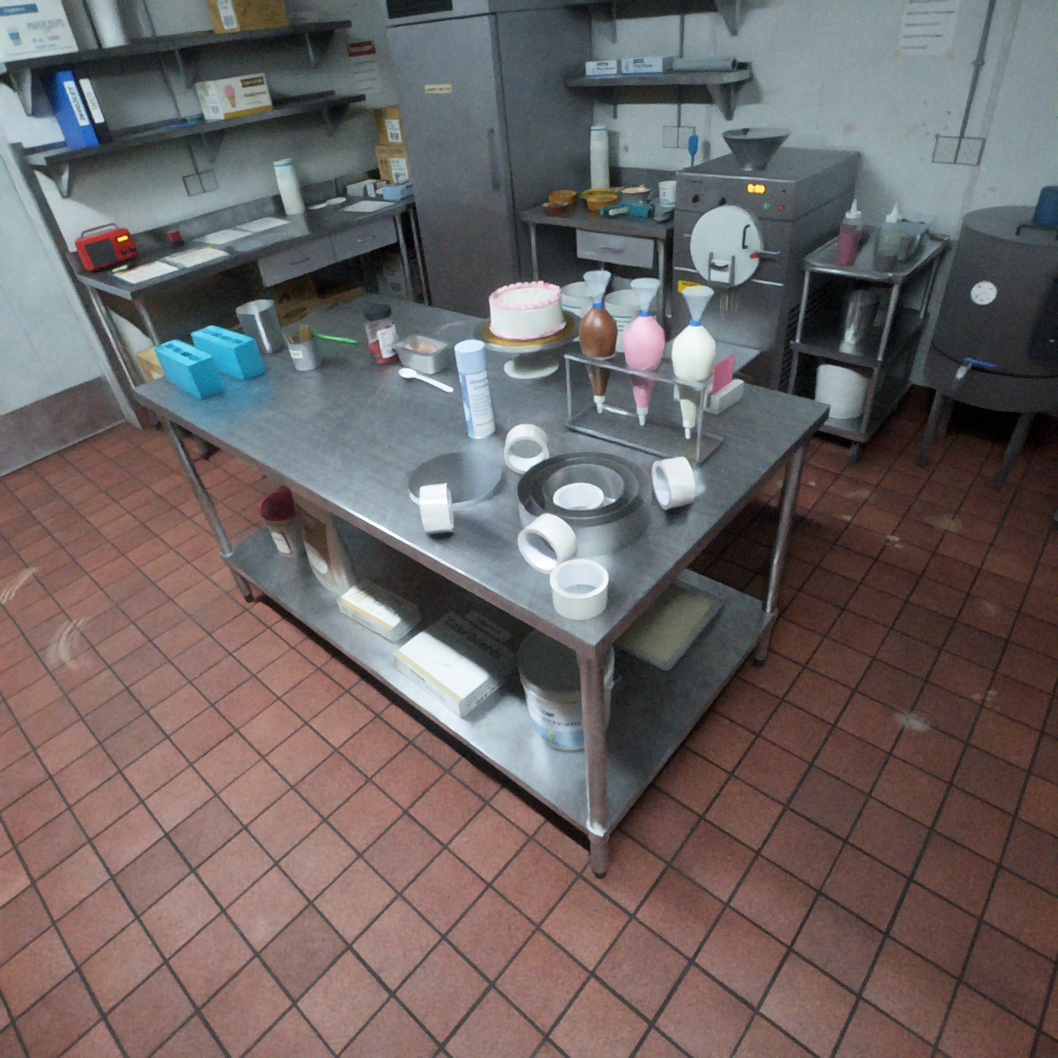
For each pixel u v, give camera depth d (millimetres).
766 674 2080
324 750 1998
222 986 1503
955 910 1493
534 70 3158
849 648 2130
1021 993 1348
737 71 2905
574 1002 1425
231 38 3164
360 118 4130
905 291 3023
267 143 3764
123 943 1590
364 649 1982
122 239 3265
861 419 2941
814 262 2579
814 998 1387
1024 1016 1316
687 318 3062
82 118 2854
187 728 2102
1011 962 1396
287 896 1658
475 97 3124
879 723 1904
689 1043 1346
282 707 2140
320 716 2099
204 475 3350
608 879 1629
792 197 2491
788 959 1452
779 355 2918
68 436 3709
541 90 3236
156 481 3352
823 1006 1373
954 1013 1336
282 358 2088
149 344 3677
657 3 3068
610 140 3592
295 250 3430
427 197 3673
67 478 3459
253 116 3378
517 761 1641
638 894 1595
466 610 1976
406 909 1612
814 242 2779
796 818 1707
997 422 3037
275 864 1730
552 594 1097
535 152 3354
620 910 1569
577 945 1516
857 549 2498
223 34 3132
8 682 2323
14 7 2551
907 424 3164
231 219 3736
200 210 3626
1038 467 2806
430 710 1786
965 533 2515
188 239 3603
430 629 1927
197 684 2247
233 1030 1428
